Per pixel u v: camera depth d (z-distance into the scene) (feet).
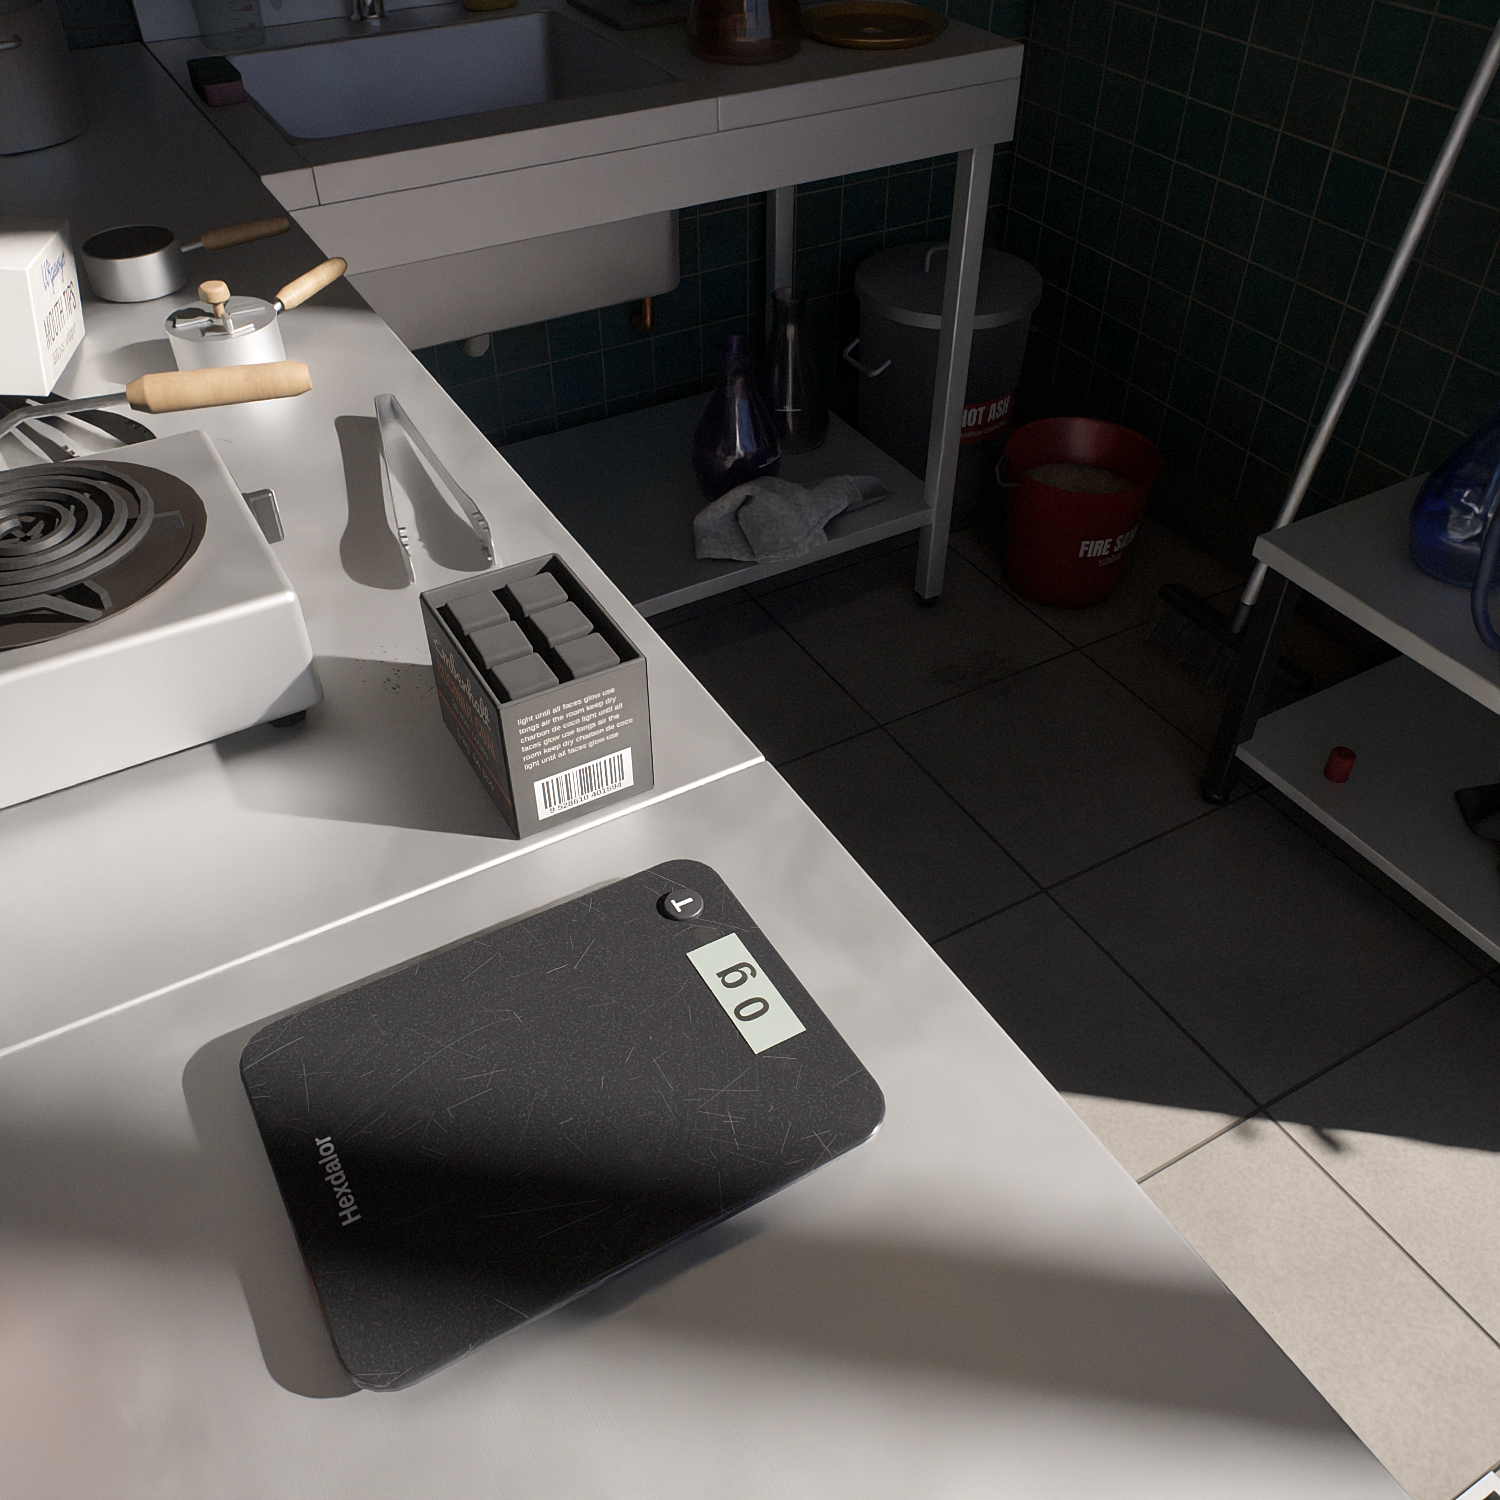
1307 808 5.938
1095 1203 1.680
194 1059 1.843
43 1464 1.451
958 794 6.517
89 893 2.074
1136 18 7.246
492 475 3.023
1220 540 7.966
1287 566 5.449
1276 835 6.306
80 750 2.157
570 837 2.164
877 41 5.594
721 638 7.468
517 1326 1.509
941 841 6.280
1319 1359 4.466
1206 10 6.845
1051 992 5.615
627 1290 1.596
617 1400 1.500
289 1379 1.518
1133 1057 5.371
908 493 7.363
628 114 5.025
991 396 7.821
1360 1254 4.744
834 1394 1.505
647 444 7.777
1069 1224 1.659
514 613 2.226
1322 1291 4.642
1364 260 6.530
